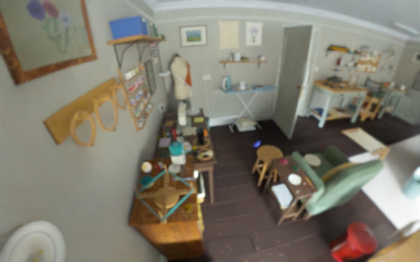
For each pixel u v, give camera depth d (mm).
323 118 2892
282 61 2651
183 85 2355
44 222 275
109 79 747
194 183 948
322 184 1176
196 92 2896
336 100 3382
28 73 276
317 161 1504
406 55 2611
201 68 2654
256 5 2104
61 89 418
